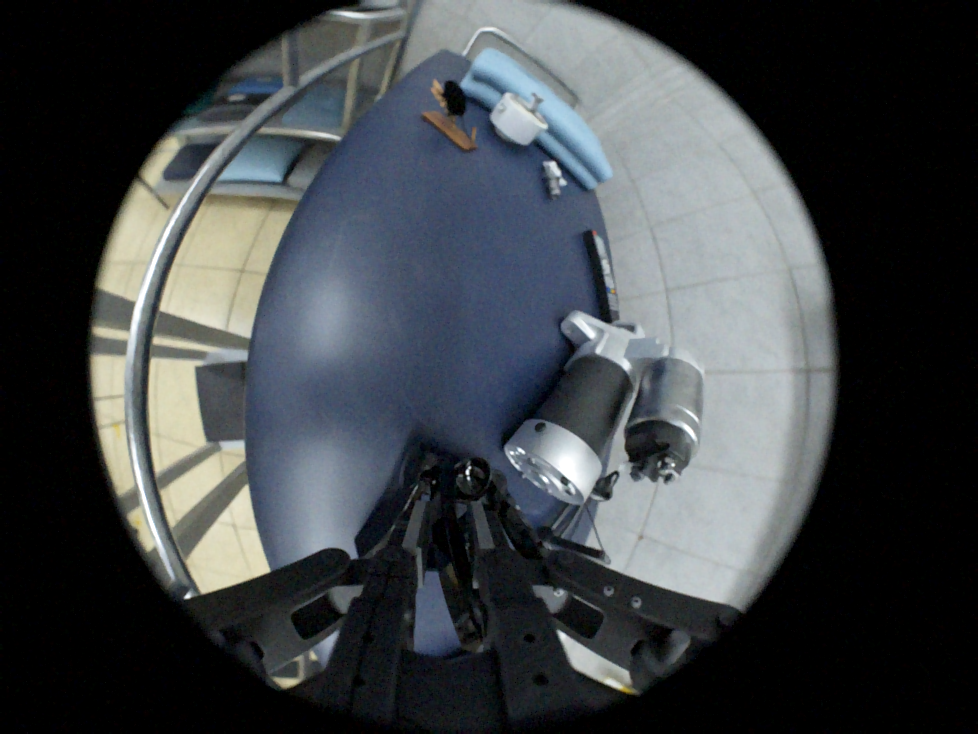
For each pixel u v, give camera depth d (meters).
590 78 0.232
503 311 0.205
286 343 0.114
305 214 0.115
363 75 0.275
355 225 0.137
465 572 0.058
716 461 0.201
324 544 0.111
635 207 0.385
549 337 0.240
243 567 0.412
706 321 0.256
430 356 0.166
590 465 0.130
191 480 0.378
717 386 0.229
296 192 0.542
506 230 0.215
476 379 0.186
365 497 0.134
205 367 0.358
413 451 0.134
